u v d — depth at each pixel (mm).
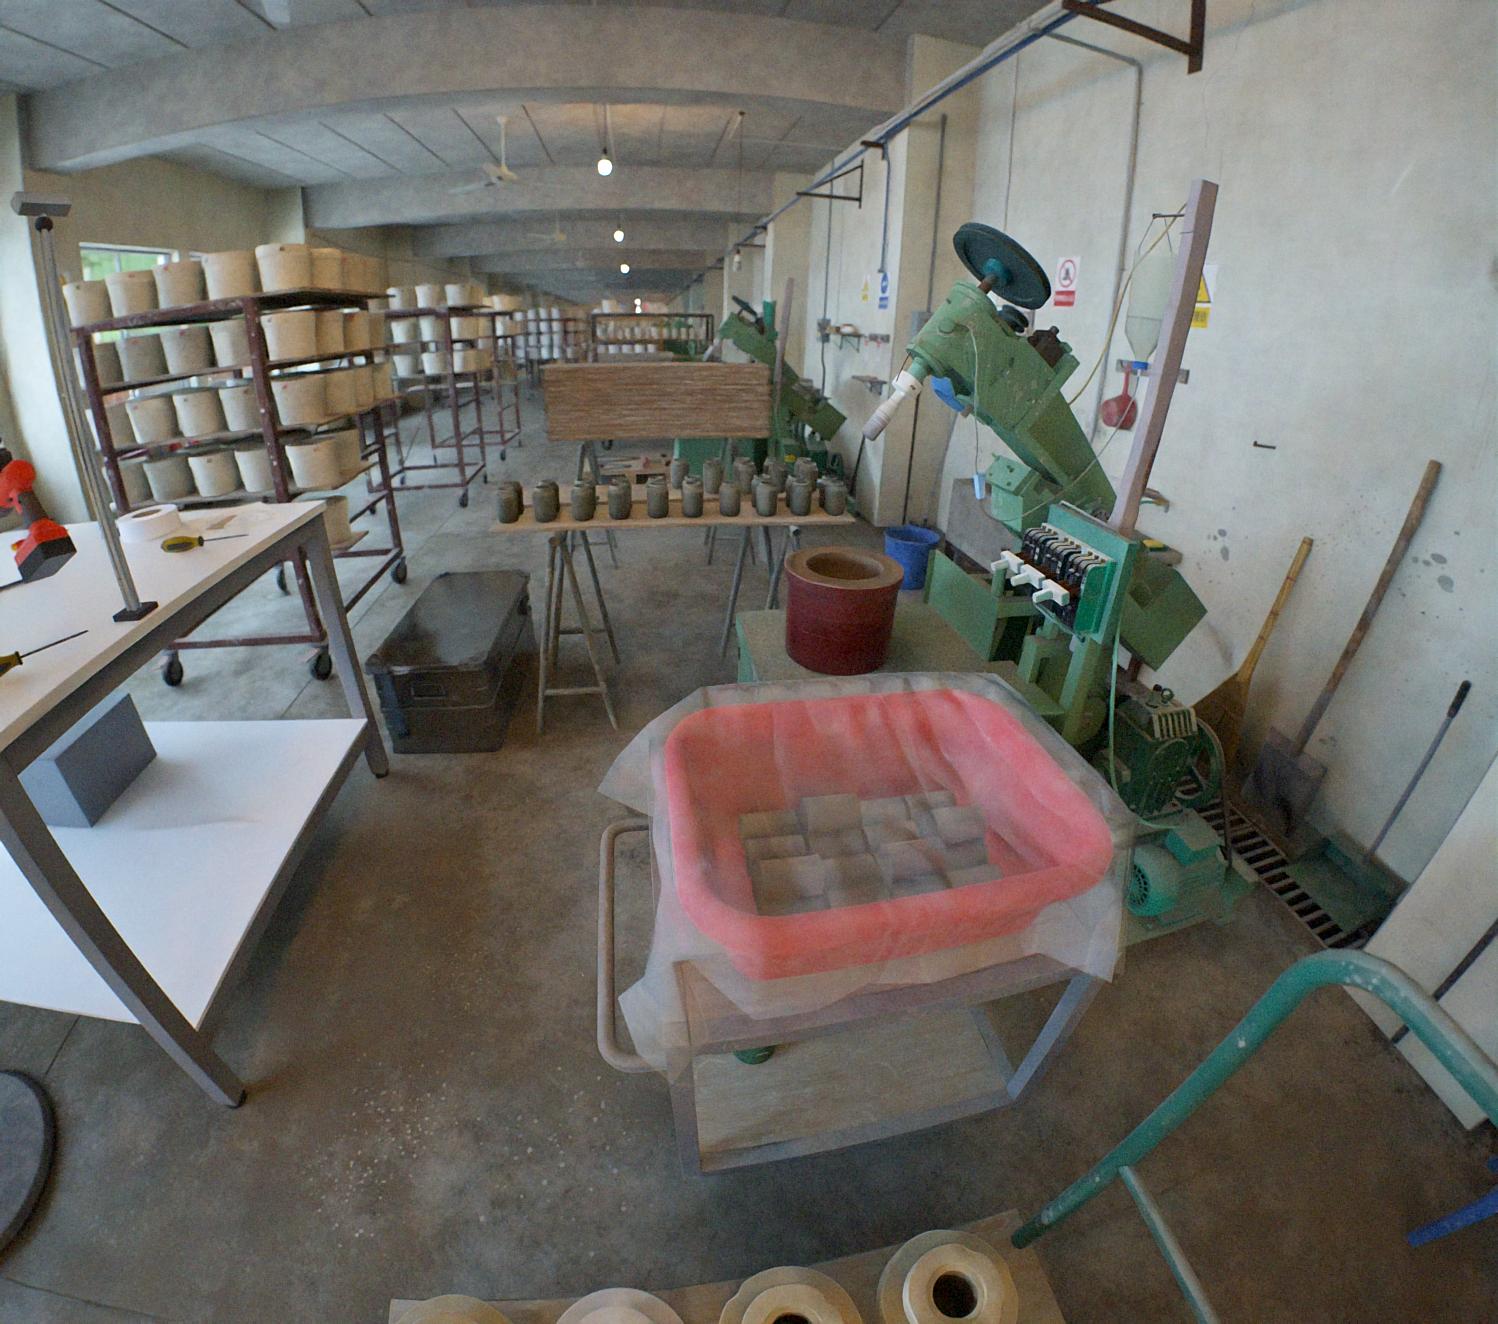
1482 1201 565
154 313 1666
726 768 944
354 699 1730
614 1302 536
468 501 4697
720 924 591
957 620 1610
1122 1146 534
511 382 6100
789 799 978
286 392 1968
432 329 4148
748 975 698
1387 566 1406
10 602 898
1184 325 1001
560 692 2090
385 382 2710
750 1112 909
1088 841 709
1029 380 1225
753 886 811
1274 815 1734
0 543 1240
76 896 654
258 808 1374
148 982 763
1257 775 1801
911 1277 550
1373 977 330
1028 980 700
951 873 797
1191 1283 406
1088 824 724
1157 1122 496
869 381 4058
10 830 563
